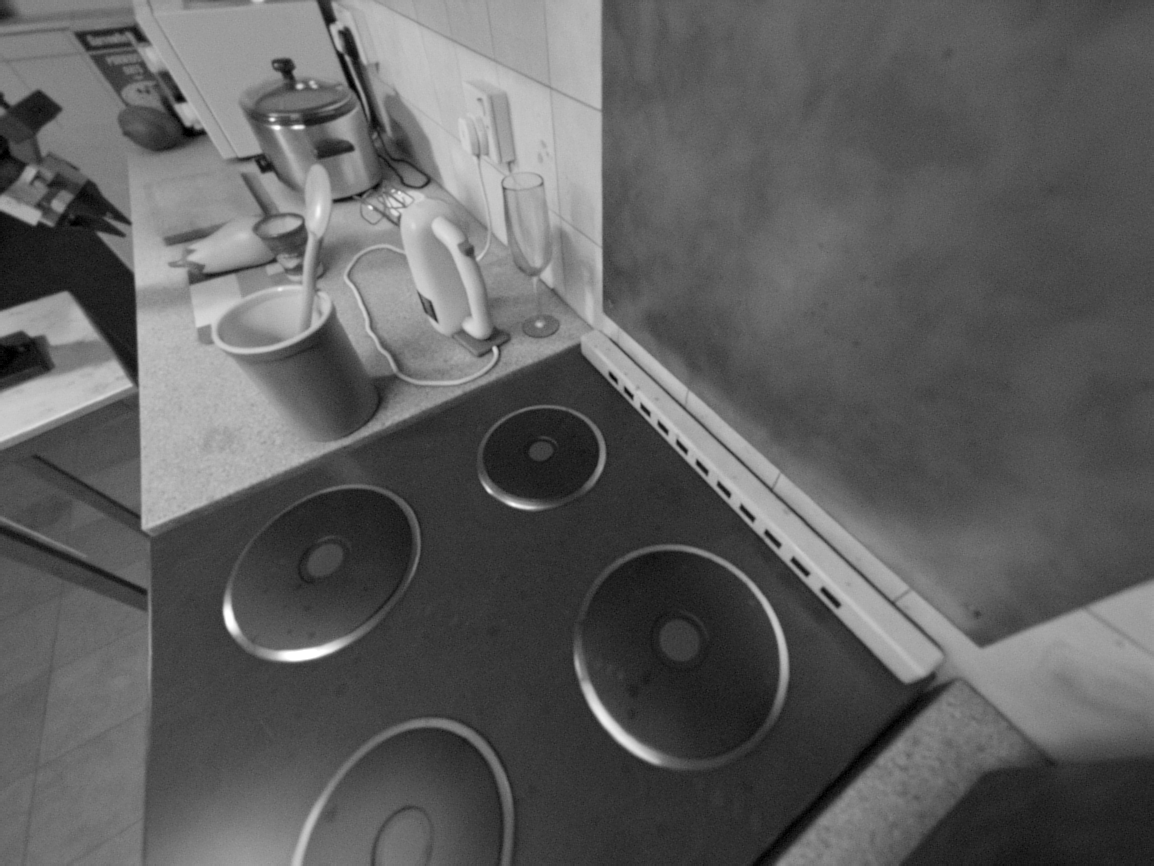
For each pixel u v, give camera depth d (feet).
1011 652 1.162
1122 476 0.822
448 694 1.335
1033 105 0.719
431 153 3.415
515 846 1.126
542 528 1.665
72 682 4.190
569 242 2.186
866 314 1.073
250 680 1.378
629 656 1.361
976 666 1.267
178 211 3.197
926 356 1.000
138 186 3.603
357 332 2.394
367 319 2.431
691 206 1.395
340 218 3.219
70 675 4.227
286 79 3.105
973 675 1.289
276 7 3.448
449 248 1.905
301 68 3.701
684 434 1.774
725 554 1.581
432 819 1.142
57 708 4.069
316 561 1.588
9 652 4.380
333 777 1.214
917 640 1.284
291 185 3.272
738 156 1.180
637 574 1.519
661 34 1.223
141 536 5.079
